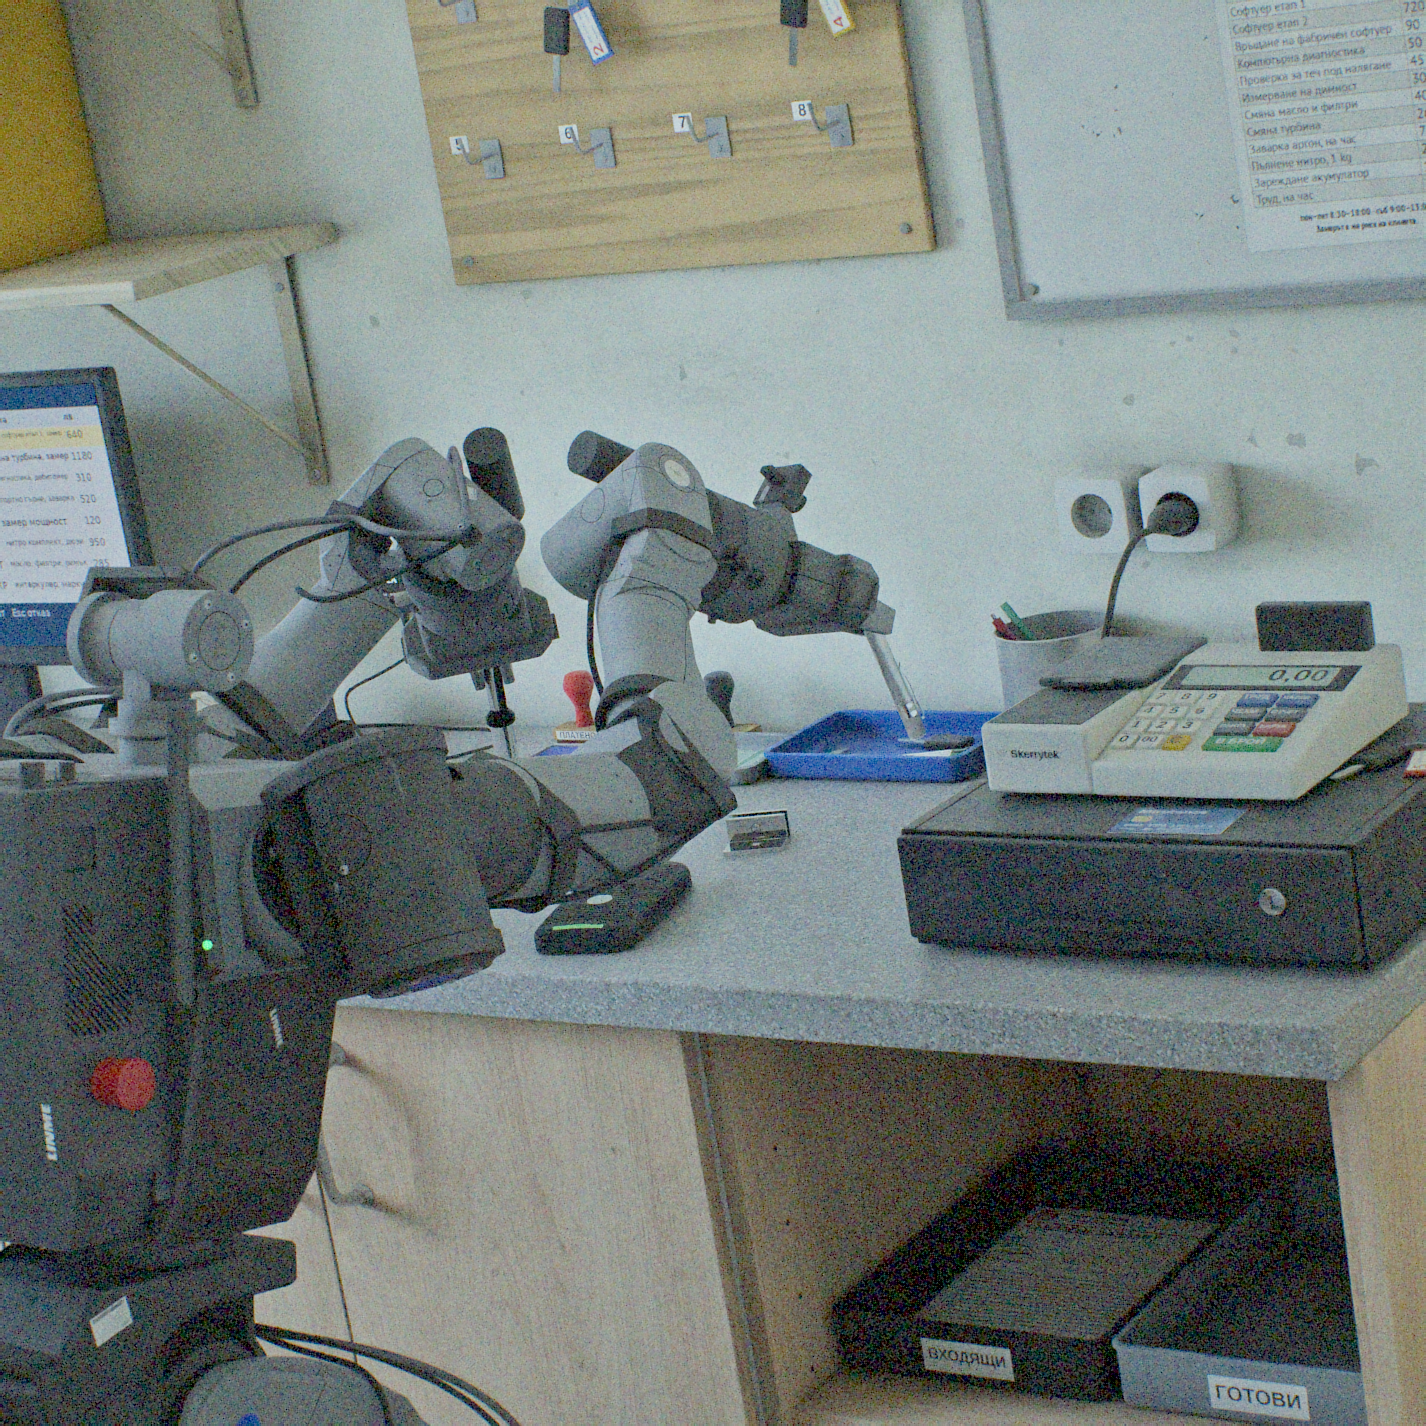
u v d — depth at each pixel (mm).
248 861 2150
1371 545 2881
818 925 2683
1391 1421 2424
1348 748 2539
